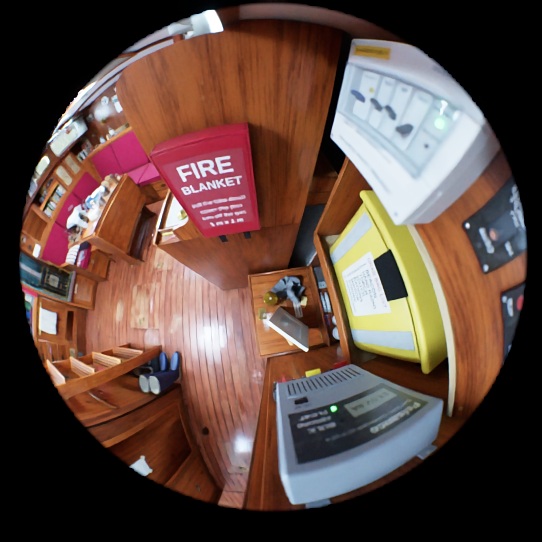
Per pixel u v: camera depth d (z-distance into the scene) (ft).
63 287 2.462
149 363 3.298
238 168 0.852
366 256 1.094
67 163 2.372
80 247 3.380
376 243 0.957
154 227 5.497
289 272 3.132
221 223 1.330
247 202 1.149
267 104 0.621
